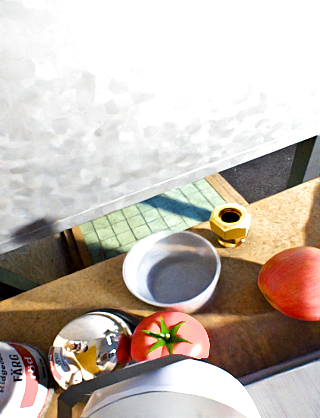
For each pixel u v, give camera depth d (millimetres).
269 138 440
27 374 220
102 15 234
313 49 336
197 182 1145
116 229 1065
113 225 1080
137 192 432
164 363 133
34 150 311
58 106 281
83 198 400
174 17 254
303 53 335
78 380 210
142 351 208
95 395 127
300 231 297
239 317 253
